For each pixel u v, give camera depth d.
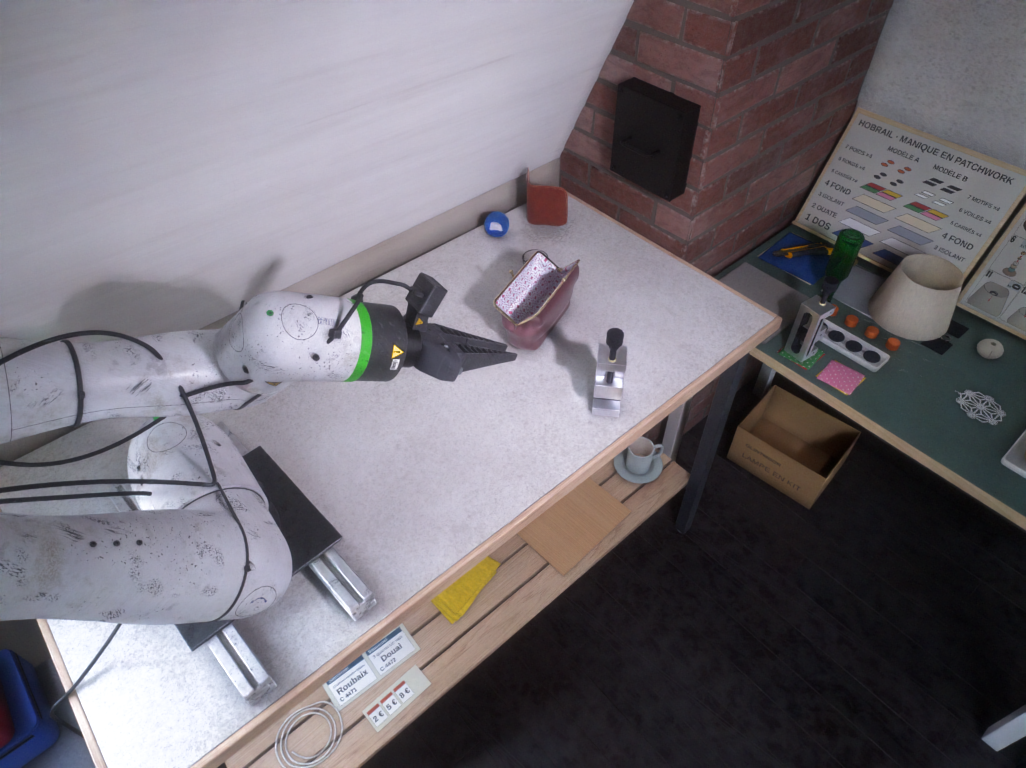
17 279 0.937
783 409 2.311
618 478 1.937
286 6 0.846
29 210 0.855
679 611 1.929
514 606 1.684
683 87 1.378
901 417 1.422
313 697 1.544
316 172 1.168
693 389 1.330
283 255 1.321
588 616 1.922
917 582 1.980
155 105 0.844
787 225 1.930
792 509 2.150
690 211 1.527
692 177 1.475
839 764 1.664
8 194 0.816
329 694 1.547
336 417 1.283
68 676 0.966
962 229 1.626
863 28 1.573
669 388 1.323
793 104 1.552
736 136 1.460
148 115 0.850
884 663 1.826
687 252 1.608
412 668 1.584
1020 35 1.450
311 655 0.983
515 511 1.141
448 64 1.152
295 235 1.289
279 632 1.006
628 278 1.551
